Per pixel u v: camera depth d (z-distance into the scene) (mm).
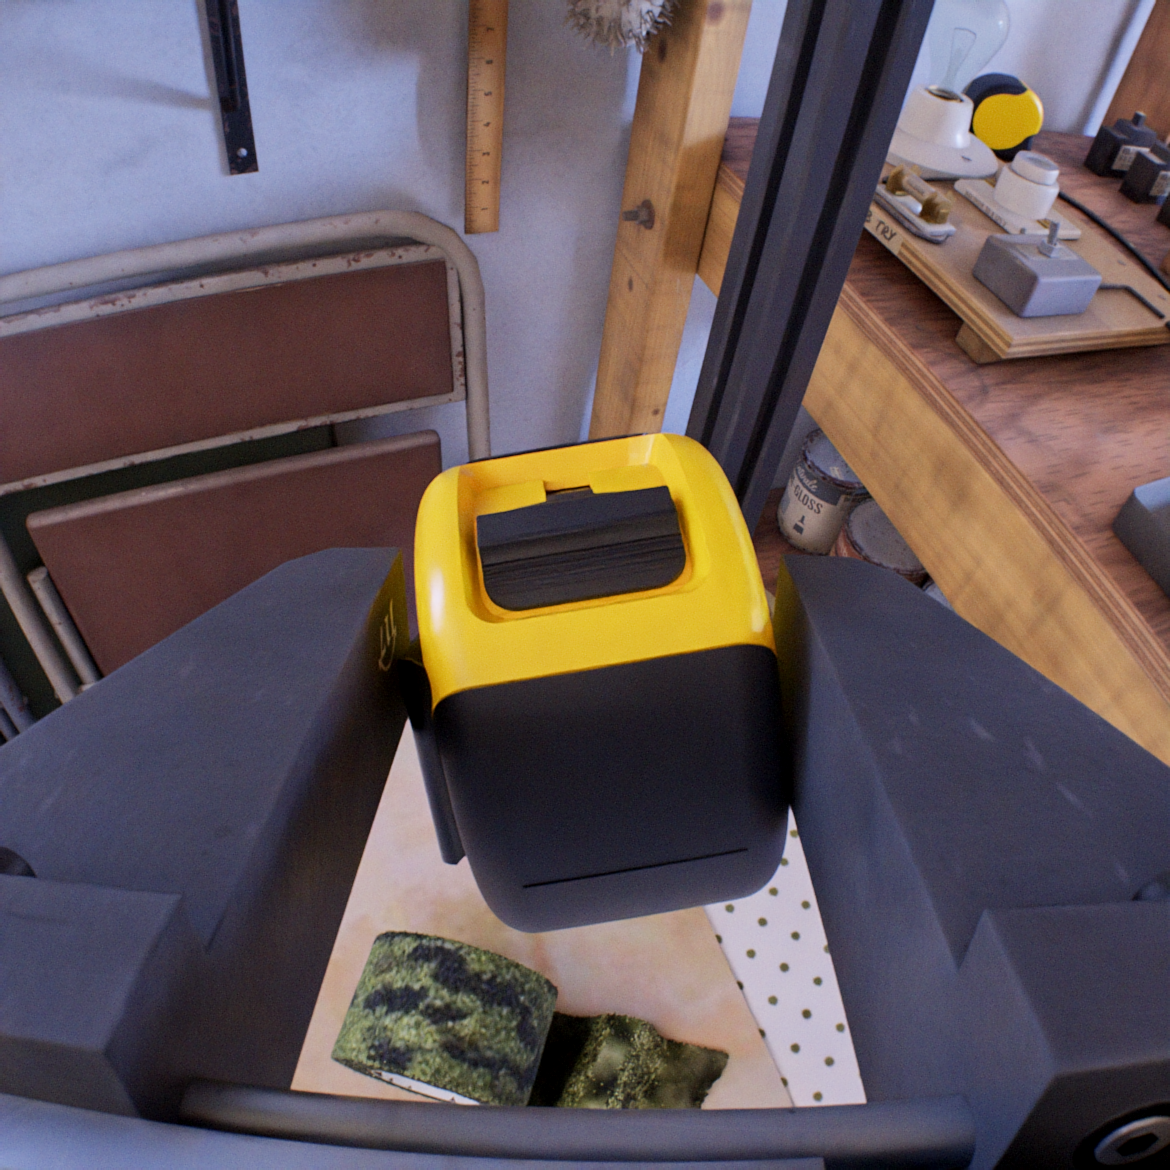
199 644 96
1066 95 791
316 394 703
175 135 577
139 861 64
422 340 708
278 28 543
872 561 905
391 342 699
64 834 66
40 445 635
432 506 112
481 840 102
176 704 84
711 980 344
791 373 304
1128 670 383
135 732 80
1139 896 55
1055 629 426
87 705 84
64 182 571
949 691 87
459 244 669
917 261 505
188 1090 51
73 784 72
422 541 108
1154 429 468
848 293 530
